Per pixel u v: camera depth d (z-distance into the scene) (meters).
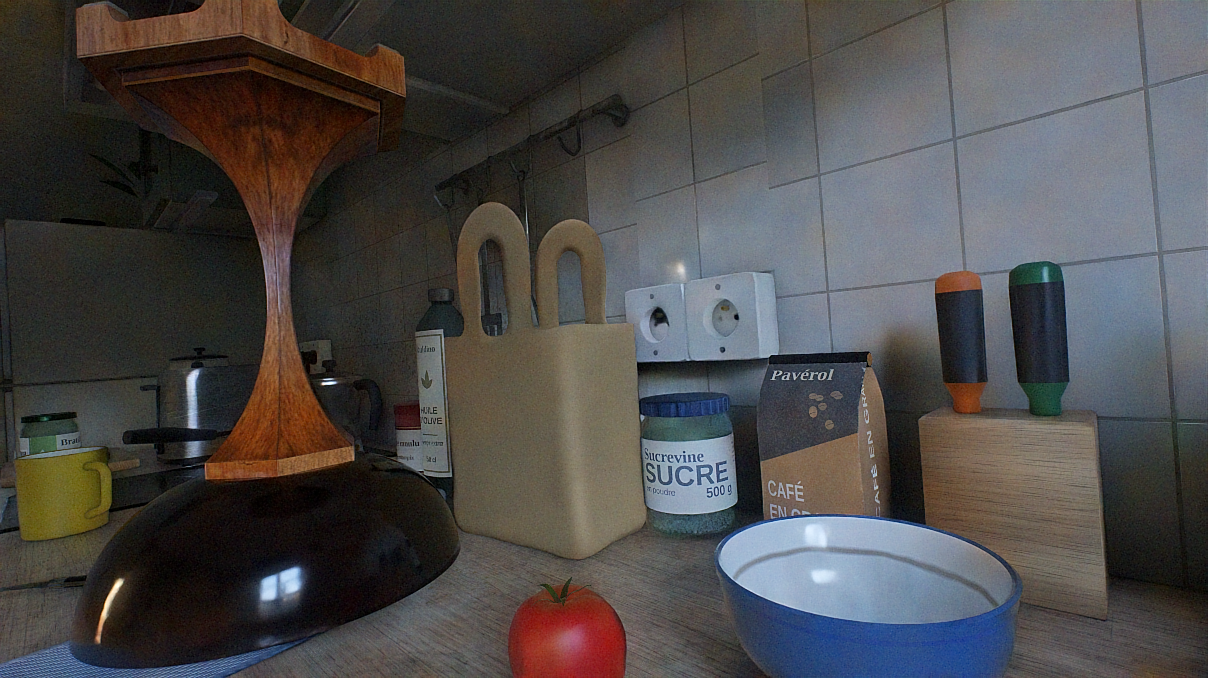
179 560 0.340
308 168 0.453
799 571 0.326
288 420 0.429
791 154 0.519
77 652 0.340
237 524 0.358
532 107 0.785
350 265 1.265
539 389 0.479
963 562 0.279
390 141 0.538
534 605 0.273
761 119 0.539
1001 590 0.248
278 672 0.322
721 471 0.496
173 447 1.047
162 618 0.325
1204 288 0.336
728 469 0.502
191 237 1.432
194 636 0.323
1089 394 0.376
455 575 0.448
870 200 0.471
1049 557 0.333
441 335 0.697
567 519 0.462
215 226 1.388
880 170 0.465
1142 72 0.352
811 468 0.427
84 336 1.274
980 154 0.415
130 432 0.762
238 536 0.352
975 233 0.419
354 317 1.259
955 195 0.427
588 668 0.249
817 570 0.327
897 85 0.453
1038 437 0.335
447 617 0.377
